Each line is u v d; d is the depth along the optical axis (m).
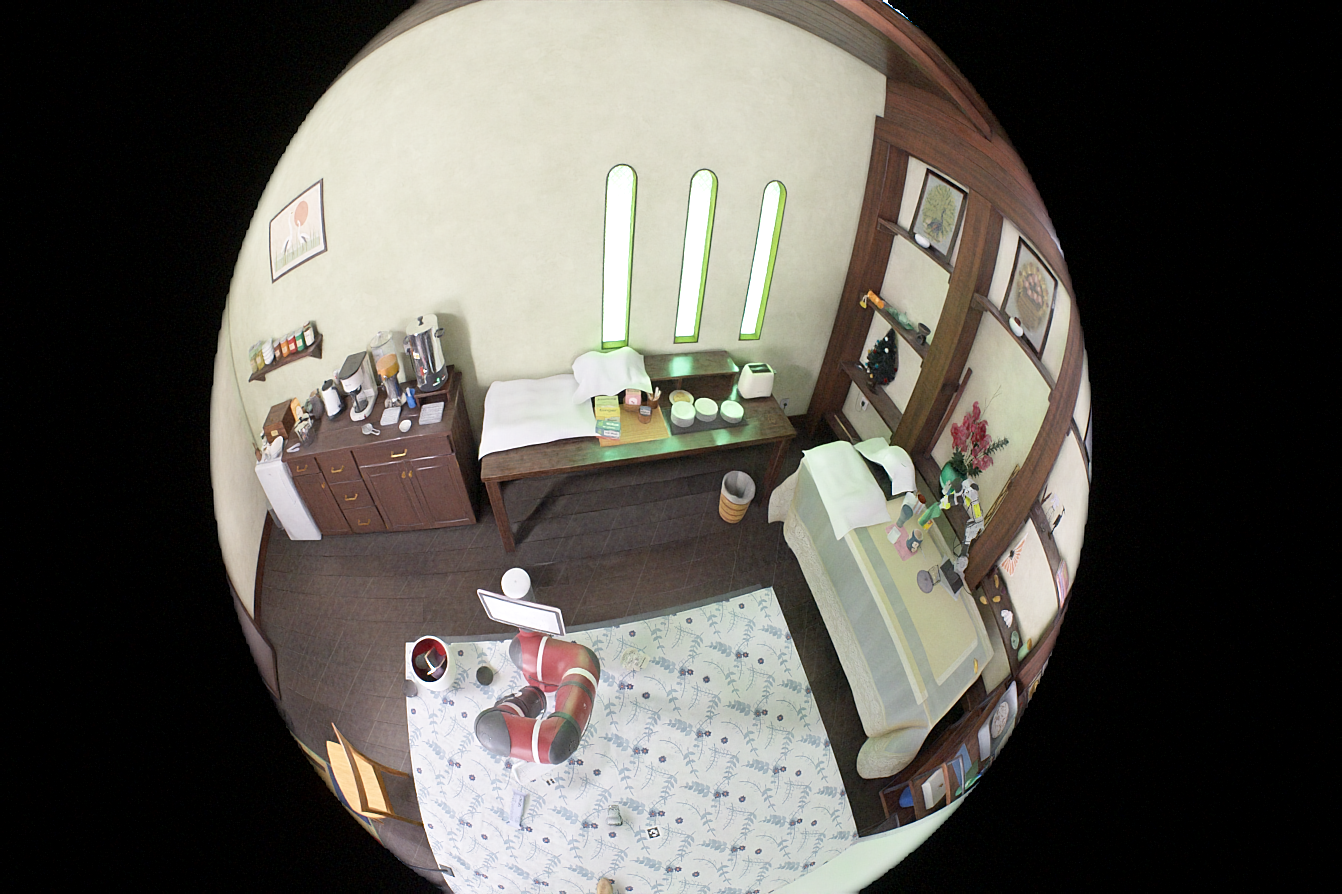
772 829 0.984
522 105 1.671
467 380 2.641
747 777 1.159
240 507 1.640
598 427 2.447
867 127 2.089
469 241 2.077
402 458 2.200
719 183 2.263
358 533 2.535
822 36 1.544
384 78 1.148
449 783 0.991
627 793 1.108
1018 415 1.585
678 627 1.605
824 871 0.706
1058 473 1.174
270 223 1.191
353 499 2.210
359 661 1.857
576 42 1.497
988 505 1.896
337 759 0.982
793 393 3.571
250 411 1.908
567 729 0.758
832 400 3.470
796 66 1.769
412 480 2.324
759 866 0.860
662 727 1.305
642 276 2.552
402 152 1.563
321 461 1.980
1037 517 1.285
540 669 1.077
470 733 1.170
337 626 1.962
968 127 1.202
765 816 1.031
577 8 1.335
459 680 1.314
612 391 2.652
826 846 0.870
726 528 2.997
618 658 1.490
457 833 0.831
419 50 1.144
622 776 1.155
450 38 1.193
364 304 2.028
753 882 0.801
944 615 1.679
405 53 1.100
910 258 2.413
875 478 2.381
